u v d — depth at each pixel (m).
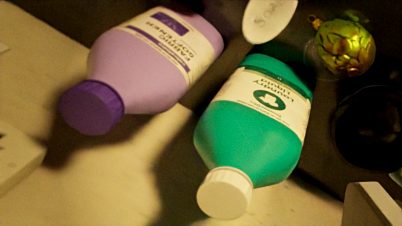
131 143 0.488
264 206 0.554
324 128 0.608
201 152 0.388
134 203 0.430
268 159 0.384
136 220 0.417
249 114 0.403
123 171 0.451
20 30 0.509
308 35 0.537
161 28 0.438
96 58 0.366
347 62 0.482
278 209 0.568
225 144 0.373
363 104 0.564
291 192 0.616
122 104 0.346
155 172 0.478
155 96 0.385
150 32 0.418
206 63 0.477
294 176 0.651
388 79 0.564
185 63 0.428
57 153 0.416
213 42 0.509
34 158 0.359
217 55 0.521
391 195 0.667
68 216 0.376
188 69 0.429
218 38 0.527
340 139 0.558
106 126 0.336
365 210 0.092
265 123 0.405
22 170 0.350
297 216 0.583
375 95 0.496
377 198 0.093
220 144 0.372
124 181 0.442
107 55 0.367
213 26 0.537
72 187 0.399
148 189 0.454
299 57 0.553
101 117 0.332
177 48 0.433
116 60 0.368
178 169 0.505
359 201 0.095
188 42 0.458
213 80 0.577
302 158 0.638
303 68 0.561
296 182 0.643
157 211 0.440
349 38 0.477
